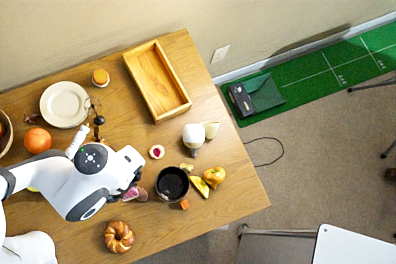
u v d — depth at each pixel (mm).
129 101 1103
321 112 1865
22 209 1028
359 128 1837
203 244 1713
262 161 1807
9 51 985
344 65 1923
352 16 1739
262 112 1867
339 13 1637
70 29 996
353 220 1721
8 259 680
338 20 1718
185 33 1158
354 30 1923
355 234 864
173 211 1014
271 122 1858
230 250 1702
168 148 1061
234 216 1006
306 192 1761
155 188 972
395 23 1978
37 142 1012
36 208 1028
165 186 1022
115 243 967
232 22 1323
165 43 1151
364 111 1859
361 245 857
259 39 1576
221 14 1234
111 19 1024
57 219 1018
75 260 988
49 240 990
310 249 910
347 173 1779
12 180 528
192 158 1052
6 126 1070
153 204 1021
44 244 948
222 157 1050
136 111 1094
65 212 574
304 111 1869
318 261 851
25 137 1024
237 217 1005
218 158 1049
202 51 1474
